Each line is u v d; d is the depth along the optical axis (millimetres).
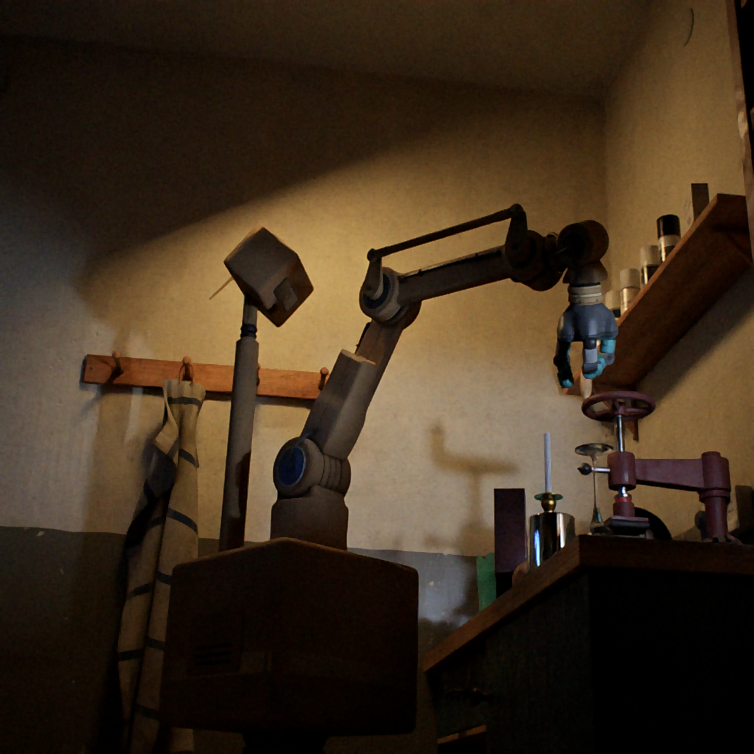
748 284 2149
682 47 2612
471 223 1854
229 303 2855
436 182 3066
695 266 2150
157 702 2365
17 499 2603
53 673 2474
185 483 2560
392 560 2663
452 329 2909
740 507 2054
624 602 1361
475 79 3193
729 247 2073
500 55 3086
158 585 2471
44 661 2481
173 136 3013
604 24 2947
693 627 1361
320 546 1794
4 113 2975
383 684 1813
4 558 2551
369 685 1791
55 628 2510
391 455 2761
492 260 1848
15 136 2953
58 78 3036
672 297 2284
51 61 3052
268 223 2955
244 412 2185
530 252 1789
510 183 3095
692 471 2031
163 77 3078
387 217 3006
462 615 2637
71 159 2948
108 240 2875
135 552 2555
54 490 2622
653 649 1344
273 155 3031
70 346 2756
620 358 2602
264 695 1669
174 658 1892
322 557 1786
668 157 2657
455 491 2748
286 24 2995
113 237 2880
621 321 2413
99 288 2822
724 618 1370
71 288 2812
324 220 2979
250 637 1736
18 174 2912
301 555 1756
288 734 1790
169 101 3052
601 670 1329
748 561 1391
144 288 2839
